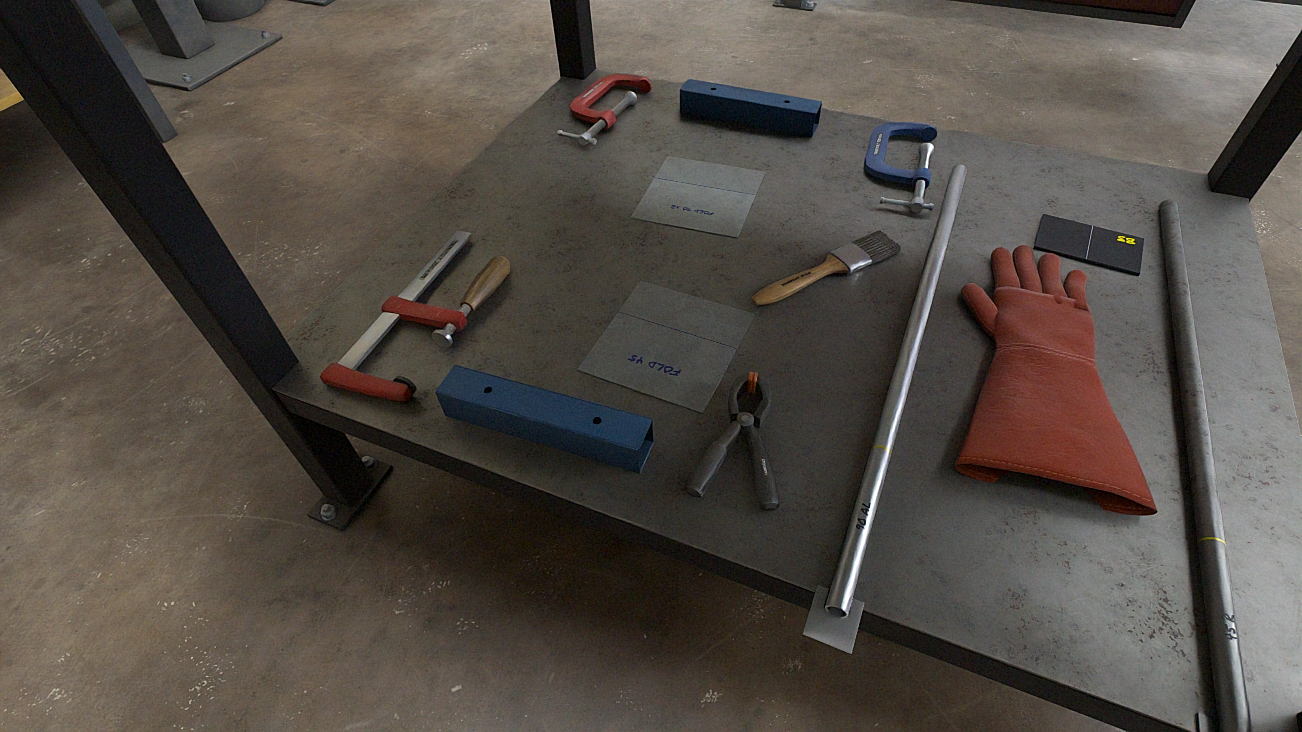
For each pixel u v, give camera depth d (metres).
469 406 0.690
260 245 1.353
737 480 0.661
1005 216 0.917
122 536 0.938
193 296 0.653
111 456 1.027
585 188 0.990
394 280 0.870
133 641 0.842
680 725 0.761
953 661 0.577
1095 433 0.653
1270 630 0.553
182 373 1.134
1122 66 1.725
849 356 0.762
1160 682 0.530
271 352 0.743
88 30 0.507
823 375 0.745
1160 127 1.534
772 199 0.959
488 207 0.967
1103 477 0.618
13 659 0.832
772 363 0.758
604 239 0.911
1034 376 0.707
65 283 1.295
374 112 1.688
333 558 0.906
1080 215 0.914
